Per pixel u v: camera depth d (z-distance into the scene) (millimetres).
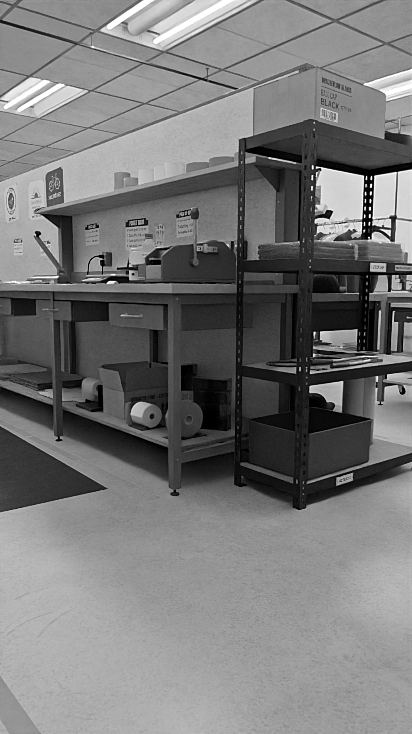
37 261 5160
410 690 1313
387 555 1978
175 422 2485
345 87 2312
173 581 1794
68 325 4793
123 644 1476
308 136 2183
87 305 3198
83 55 4793
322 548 2029
